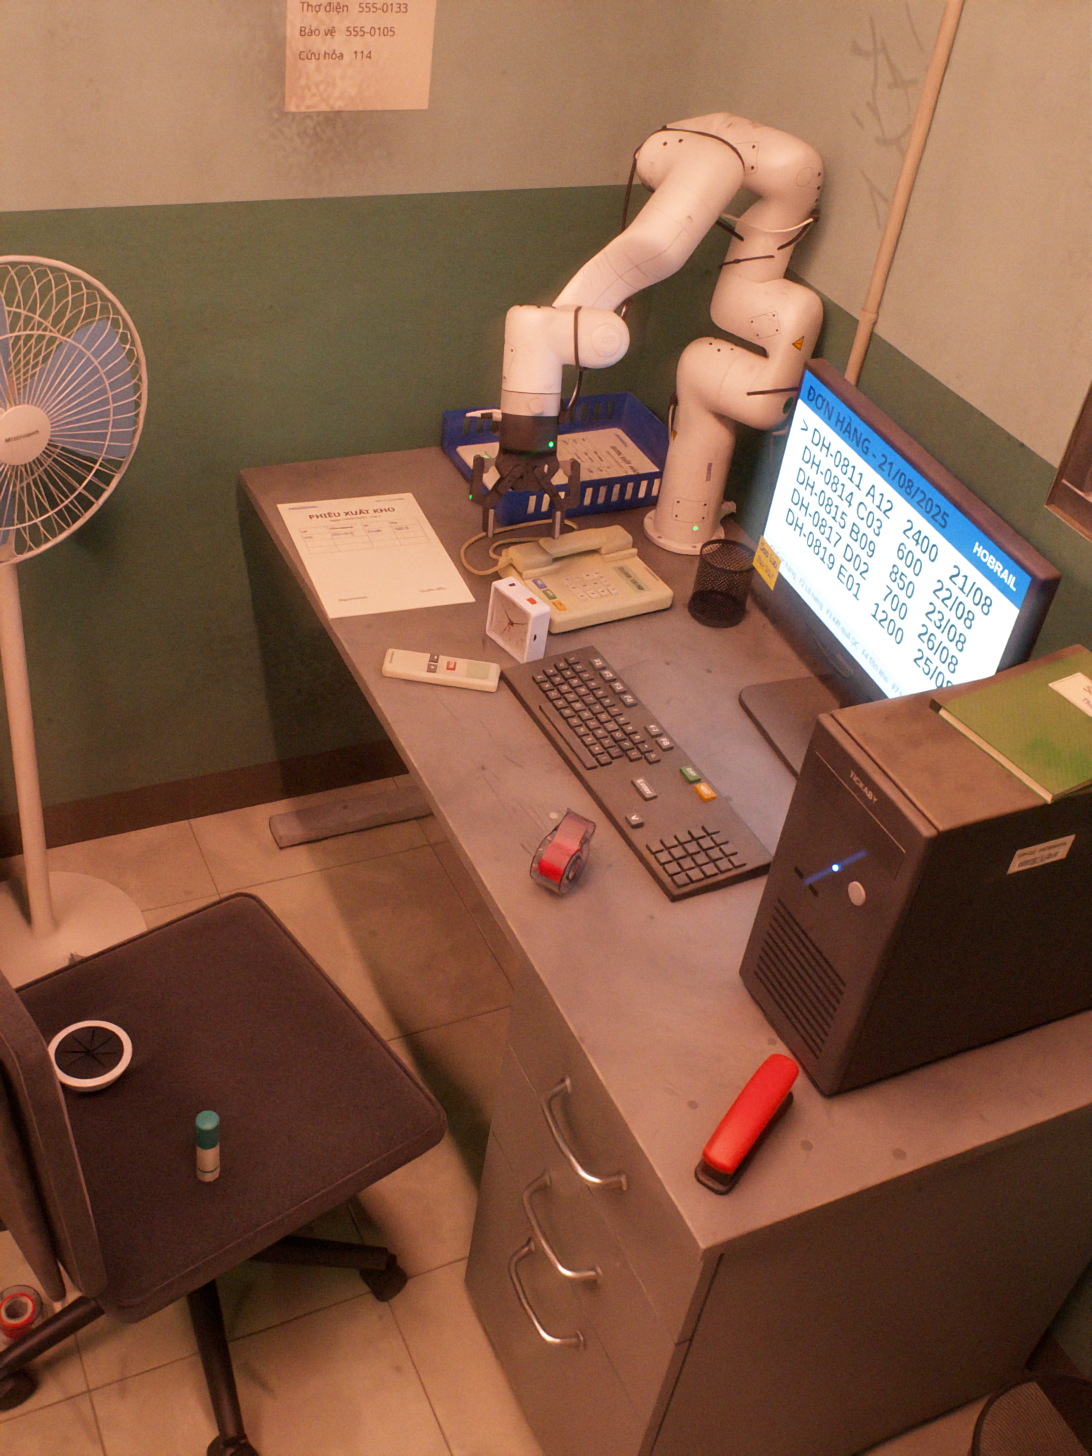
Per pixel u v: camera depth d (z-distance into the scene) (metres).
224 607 2.527
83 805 2.655
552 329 1.878
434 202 2.242
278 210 2.147
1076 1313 2.010
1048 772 1.344
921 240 1.913
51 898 2.550
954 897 1.363
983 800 1.321
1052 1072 1.573
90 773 2.619
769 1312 1.547
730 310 2.091
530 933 1.637
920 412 1.971
